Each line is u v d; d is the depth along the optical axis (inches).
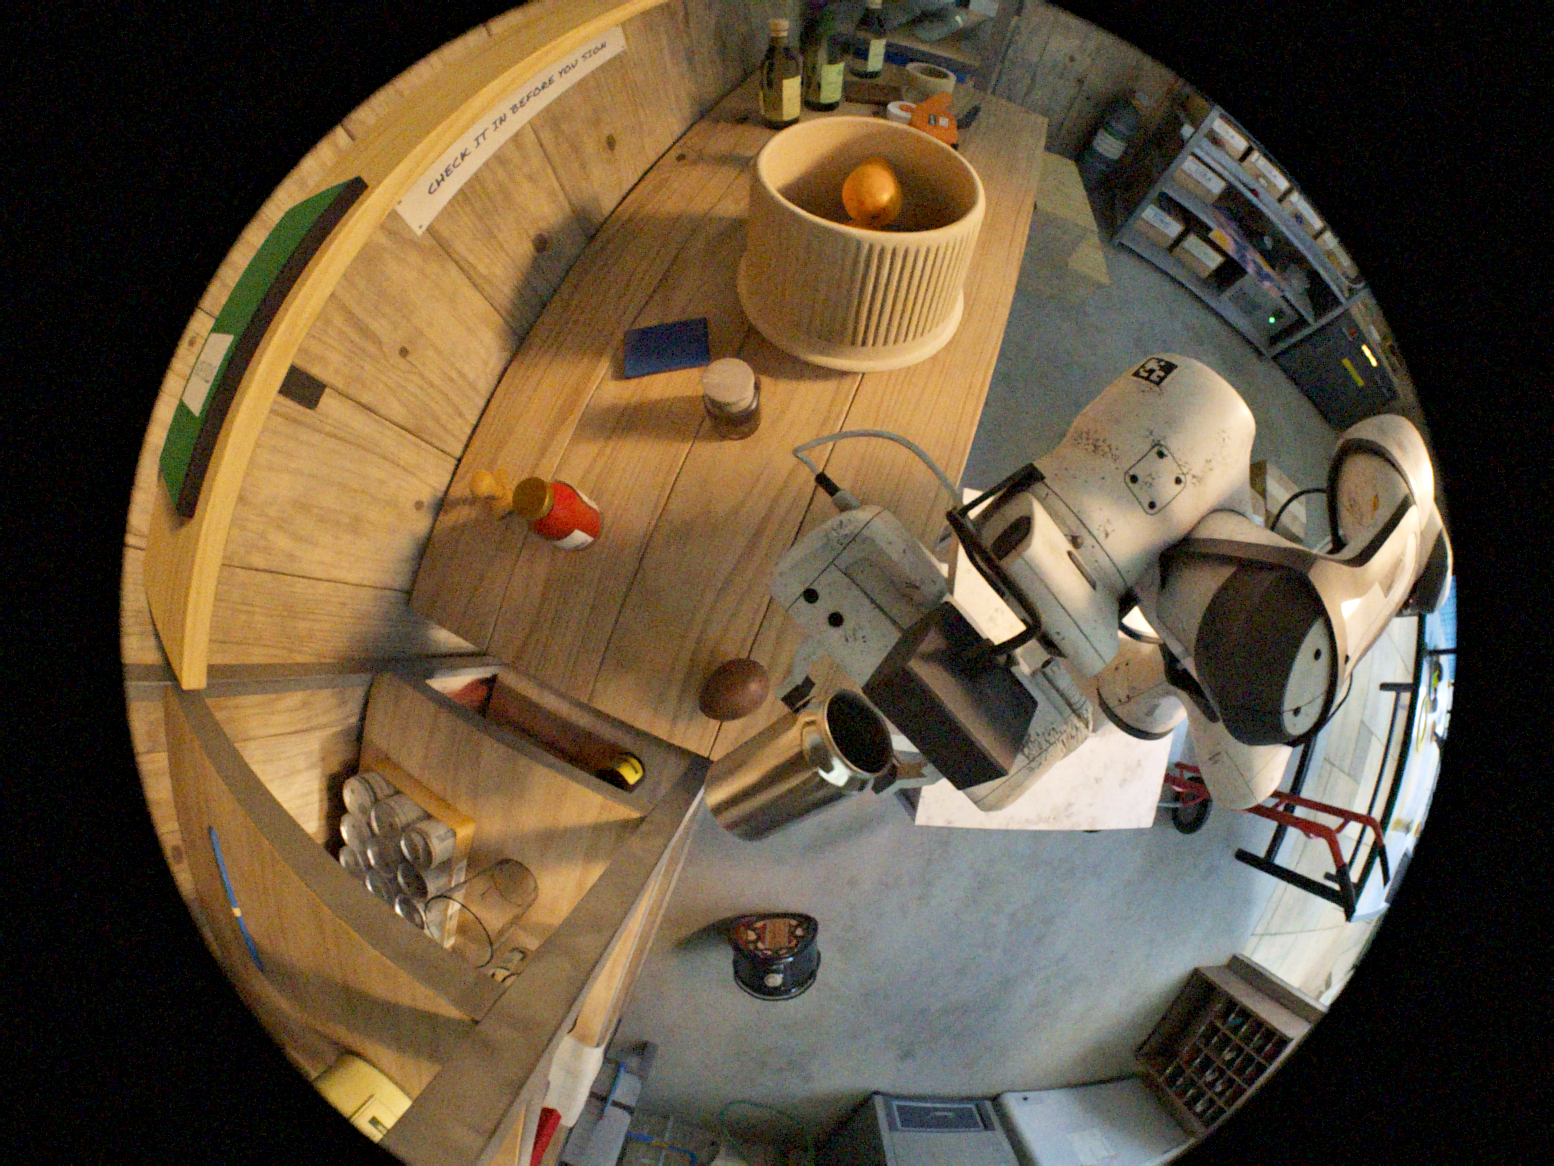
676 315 24.12
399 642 24.35
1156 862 56.06
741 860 56.31
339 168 5.72
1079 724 11.26
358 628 20.41
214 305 4.60
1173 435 7.78
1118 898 55.87
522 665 23.38
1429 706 23.40
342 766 20.78
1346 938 53.52
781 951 47.22
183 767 6.72
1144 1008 54.77
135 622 4.94
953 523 8.33
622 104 18.14
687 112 23.81
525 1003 7.89
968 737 8.02
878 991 55.49
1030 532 8.04
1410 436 5.18
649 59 16.26
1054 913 55.87
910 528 23.66
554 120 15.06
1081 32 22.13
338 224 5.52
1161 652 16.65
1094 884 56.01
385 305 13.95
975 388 23.96
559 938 10.81
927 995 55.42
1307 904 55.02
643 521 23.66
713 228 24.39
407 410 18.66
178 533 5.23
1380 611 5.41
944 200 17.77
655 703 23.33
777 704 23.33
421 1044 6.53
